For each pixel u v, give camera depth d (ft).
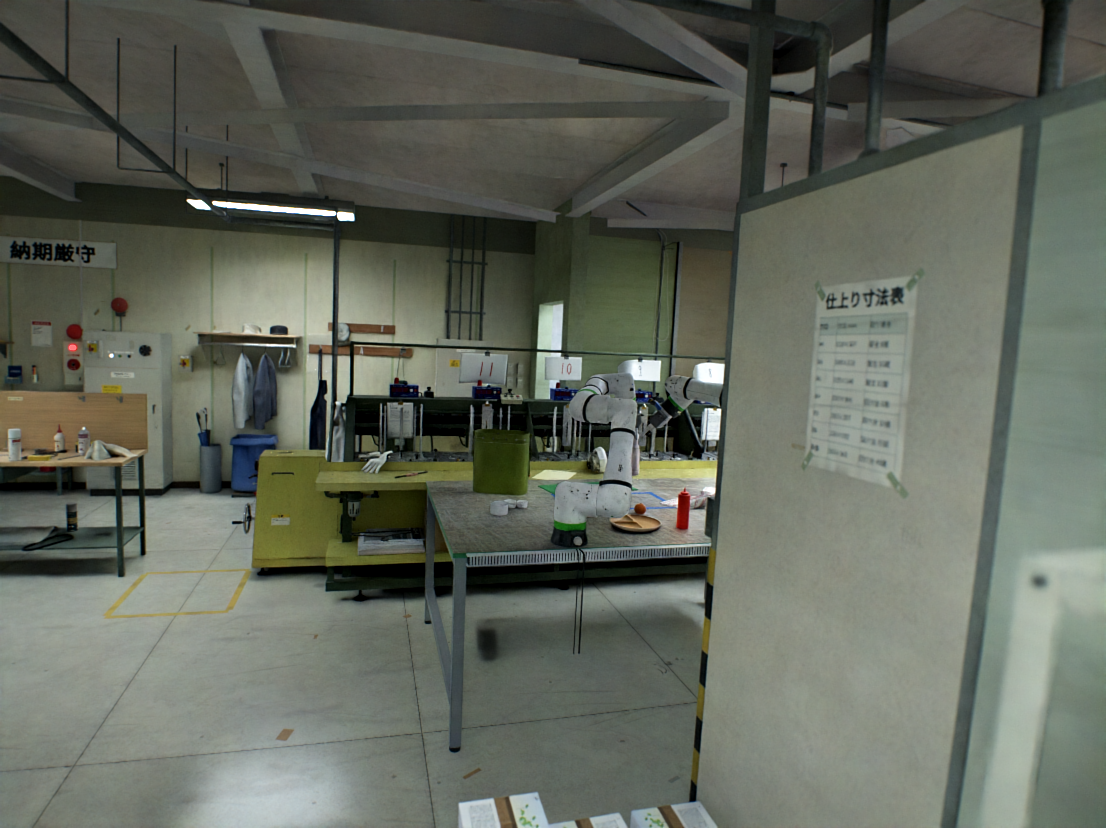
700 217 20.655
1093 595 1.698
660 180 17.353
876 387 4.402
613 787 8.044
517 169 16.920
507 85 11.337
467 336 23.967
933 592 3.924
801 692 5.107
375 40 8.326
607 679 10.703
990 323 3.588
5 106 10.856
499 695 10.065
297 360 22.376
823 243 4.960
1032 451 3.340
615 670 11.016
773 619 5.489
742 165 6.101
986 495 3.587
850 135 12.993
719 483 6.375
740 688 5.946
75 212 20.277
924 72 9.904
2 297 20.000
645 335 20.758
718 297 21.282
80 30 9.670
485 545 8.632
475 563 8.260
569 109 10.298
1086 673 3.043
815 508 5.002
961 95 10.595
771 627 5.513
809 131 12.903
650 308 20.703
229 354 21.929
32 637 11.033
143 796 7.423
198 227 21.255
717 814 6.271
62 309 20.478
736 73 8.781
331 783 7.861
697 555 9.067
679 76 8.976
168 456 21.297
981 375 3.638
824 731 4.834
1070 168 3.160
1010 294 3.465
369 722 9.177
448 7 8.370
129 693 9.533
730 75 8.790
